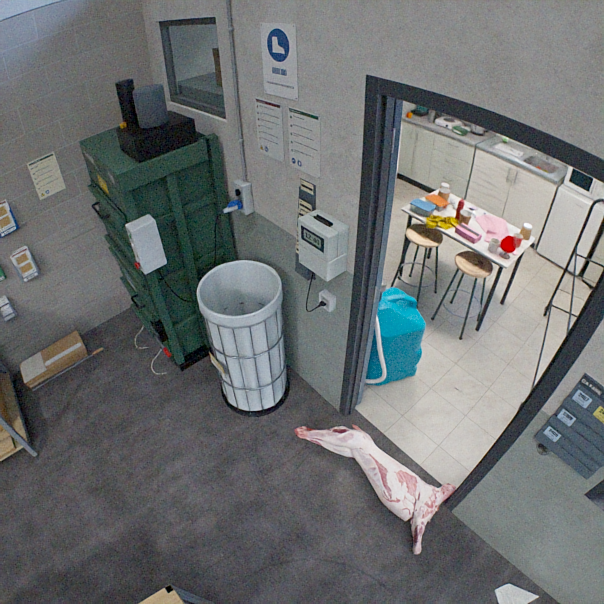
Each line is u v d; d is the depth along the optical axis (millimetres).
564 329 3098
